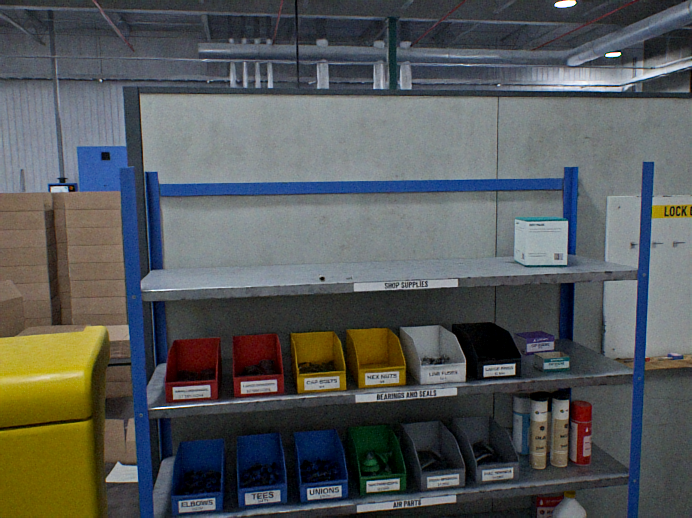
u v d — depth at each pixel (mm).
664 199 2278
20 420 1606
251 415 2134
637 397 1866
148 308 2031
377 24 13514
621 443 2397
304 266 2022
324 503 1762
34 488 1632
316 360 1958
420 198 2143
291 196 2067
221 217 2036
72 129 14254
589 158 2232
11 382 1609
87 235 5099
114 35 14165
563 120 2198
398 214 2137
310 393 1725
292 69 14928
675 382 2406
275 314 2106
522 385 1801
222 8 11105
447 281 1722
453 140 2138
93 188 12593
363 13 11537
